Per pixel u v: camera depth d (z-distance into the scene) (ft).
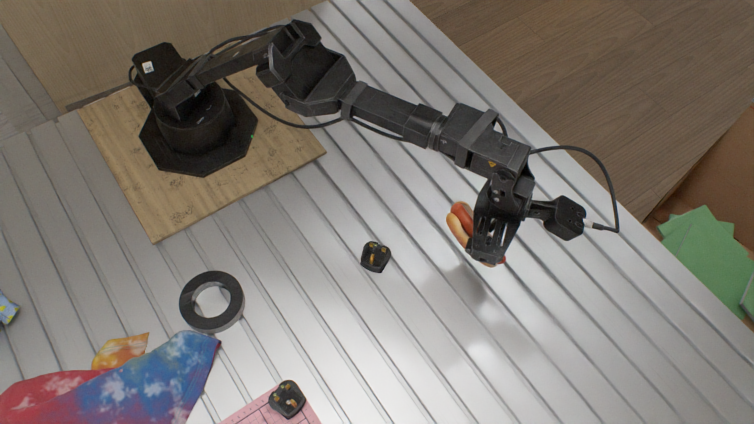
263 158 3.494
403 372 2.903
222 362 2.903
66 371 2.830
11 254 3.173
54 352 2.924
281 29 2.498
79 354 2.903
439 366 2.923
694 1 8.191
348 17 4.163
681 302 3.132
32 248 3.186
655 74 7.469
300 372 2.889
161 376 2.770
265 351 2.937
